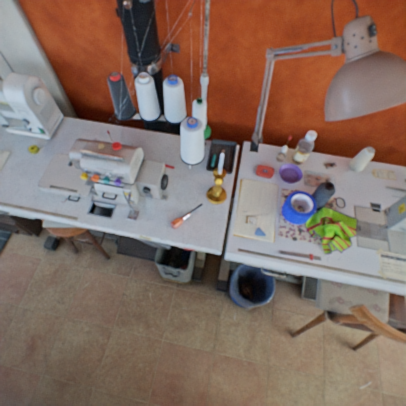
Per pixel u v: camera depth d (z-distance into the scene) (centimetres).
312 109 118.7
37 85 109.9
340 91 60.3
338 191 112.4
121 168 92.5
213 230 103.9
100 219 105.9
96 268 174.1
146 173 102.2
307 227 104.3
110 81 95.7
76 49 116.6
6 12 105.2
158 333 156.6
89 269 173.9
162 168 103.3
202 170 117.1
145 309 162.7
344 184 114.1
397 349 153.4
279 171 113.9
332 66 100.6
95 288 168.3
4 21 108.8
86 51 116.5
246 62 106.0
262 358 150.9
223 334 156.5
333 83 62.8
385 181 114.9
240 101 122.8
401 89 54.9
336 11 85.3
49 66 126.1
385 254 99.8
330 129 126.2
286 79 108.8
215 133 144.1
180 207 108.5
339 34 90.8
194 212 107.5
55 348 152.6
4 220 161.2
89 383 144.9
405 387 144.9
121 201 106.2
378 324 86.2
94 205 111.1
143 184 100.7
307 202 104.2
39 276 171.5
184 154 95.2
